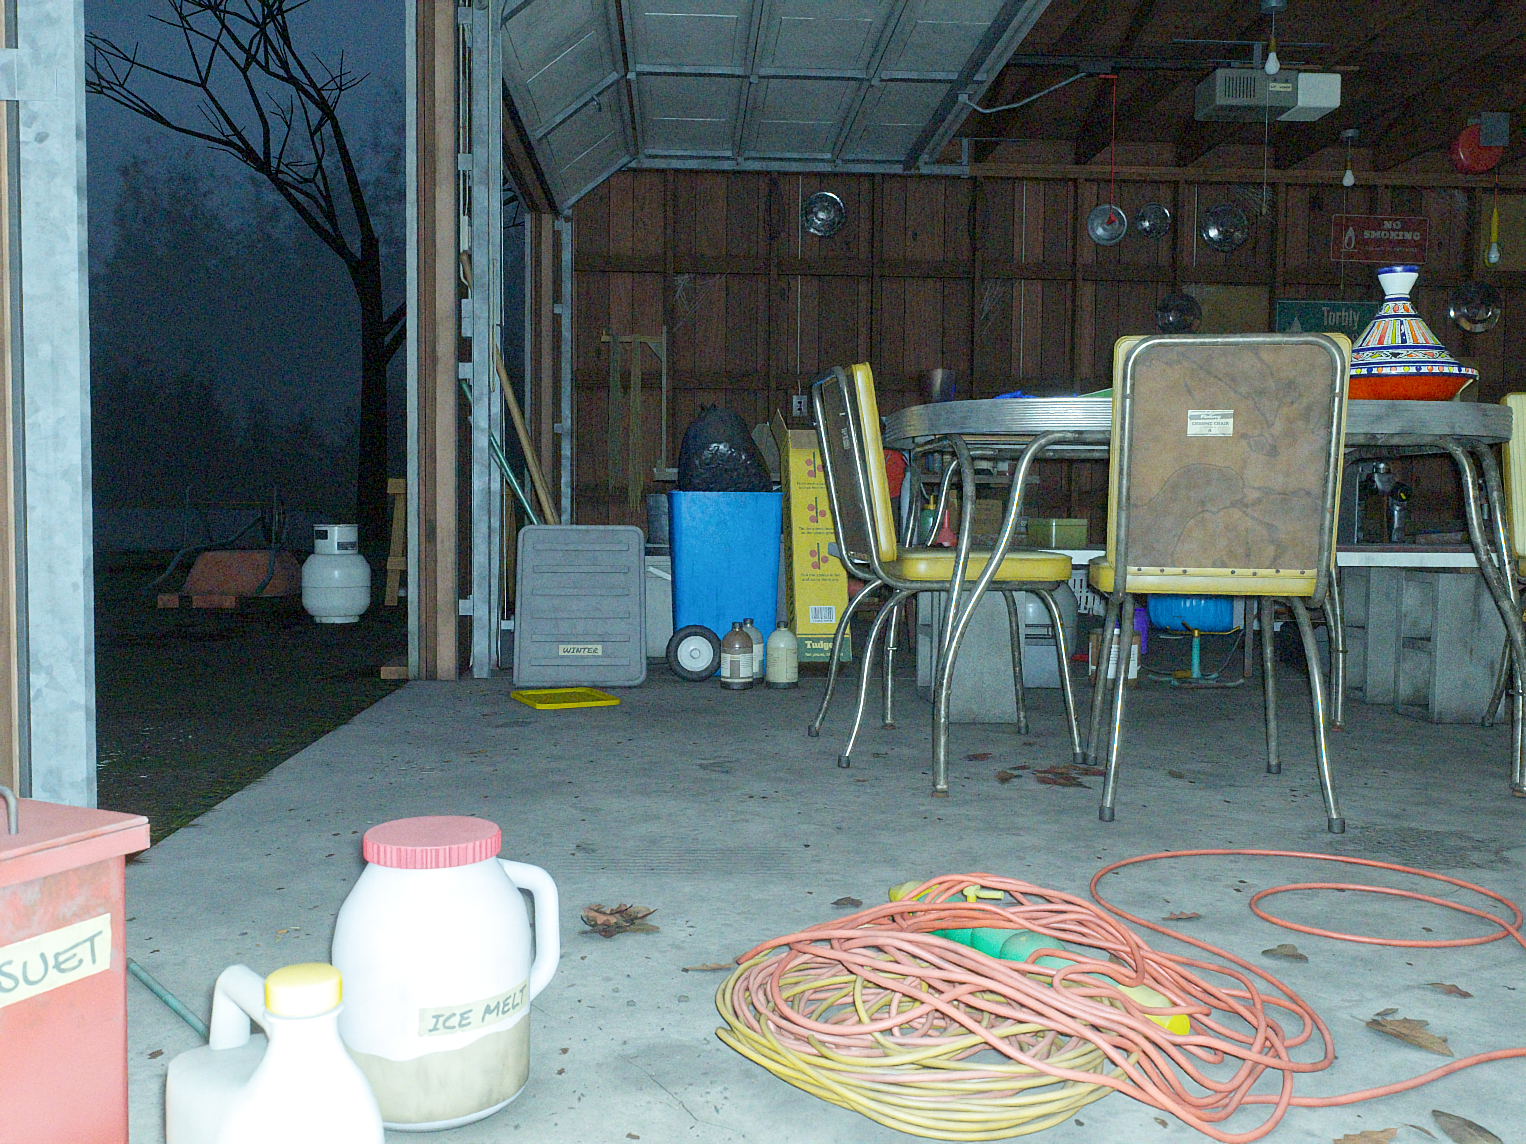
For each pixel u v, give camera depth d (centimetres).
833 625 429.5
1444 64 619.3
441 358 408.5
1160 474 235.5
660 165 719.2
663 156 712.6
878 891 190.5
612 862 204.8
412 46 404.5
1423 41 708.4
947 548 305.8
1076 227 787.6
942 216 790.4
